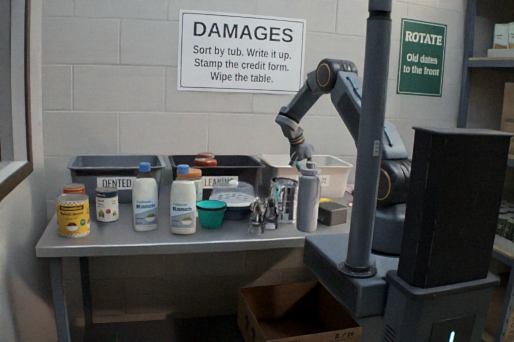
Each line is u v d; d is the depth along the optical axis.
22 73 1.516
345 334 1.750
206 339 1.970
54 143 1.875
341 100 1.227
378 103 0.871
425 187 0.819
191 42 1.939
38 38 1.720
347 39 2.132
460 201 0.827
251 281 2.263
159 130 1.987
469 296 0.870
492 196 0.851
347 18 2.110
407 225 0.875
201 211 1.445
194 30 1.931
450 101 2.363
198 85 1.987
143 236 1.363
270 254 2.259
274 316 2.165
